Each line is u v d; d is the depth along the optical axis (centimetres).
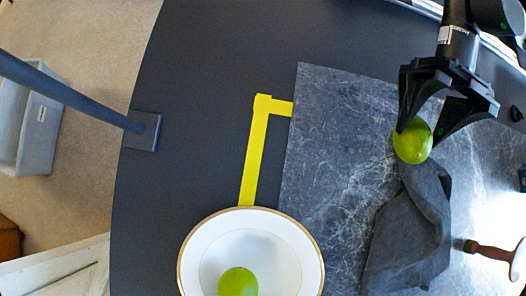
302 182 39.8
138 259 38.2
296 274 35.9
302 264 35.1
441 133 28.9
